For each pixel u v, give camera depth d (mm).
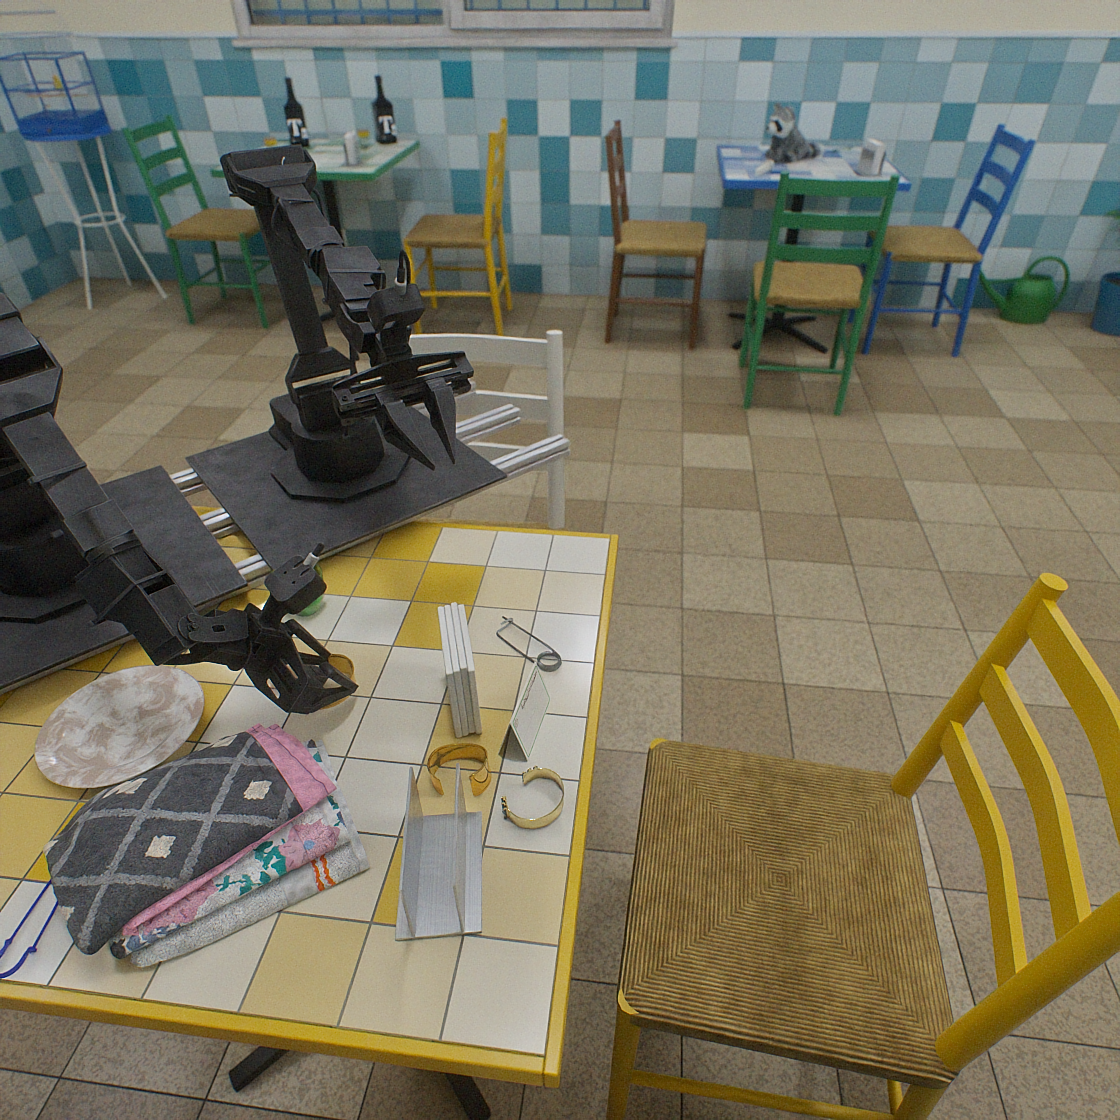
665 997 886
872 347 3458
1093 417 2919
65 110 3610
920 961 916
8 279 3857
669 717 1784
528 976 633
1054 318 3715
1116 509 2435
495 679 894
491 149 3089
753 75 3331
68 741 817
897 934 943
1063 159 3383
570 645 937
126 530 699
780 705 1809
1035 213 3529
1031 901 1430
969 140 3382
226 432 2883
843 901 980
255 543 1047
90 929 616
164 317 3825
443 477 1176
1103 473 2604
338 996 622
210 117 3714
